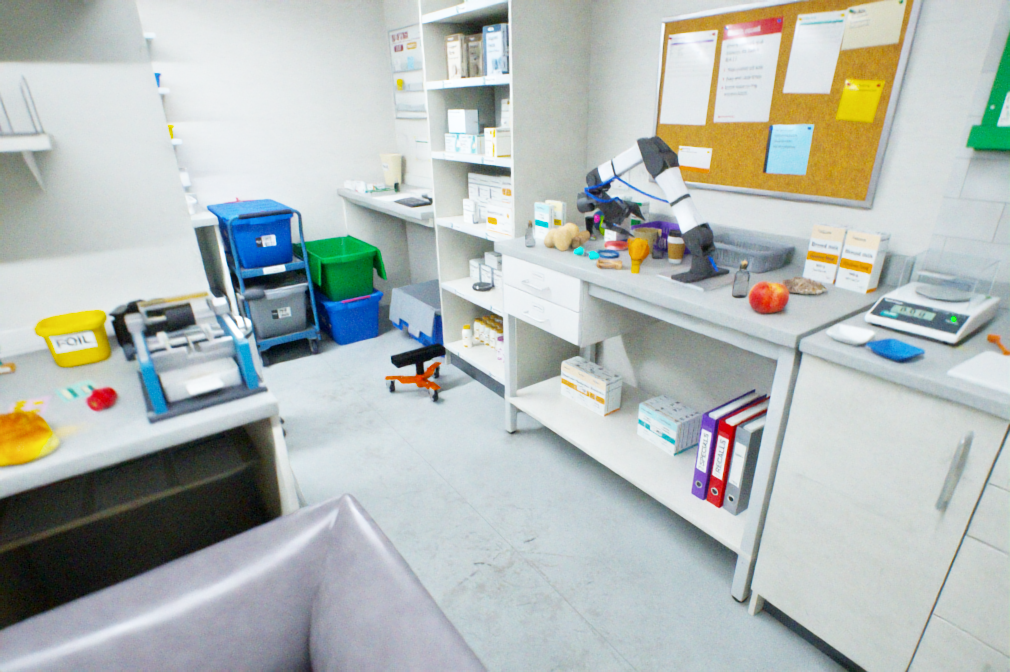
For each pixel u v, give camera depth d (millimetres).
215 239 3163
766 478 1543
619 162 1813
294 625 992
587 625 1689
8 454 893
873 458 1258
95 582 1629
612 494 2247
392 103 3981
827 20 1615
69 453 937
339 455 2546
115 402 1098
